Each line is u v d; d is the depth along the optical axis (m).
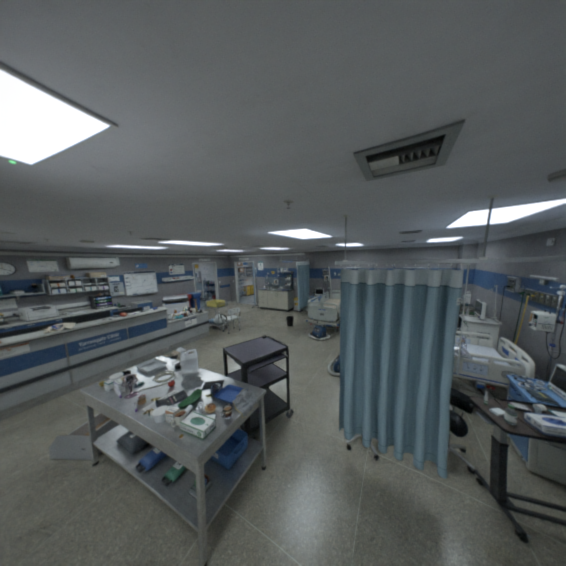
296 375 3.971
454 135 0.711
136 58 0.446
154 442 1.734
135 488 2.146
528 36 0.446
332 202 1.497
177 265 8.241
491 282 4.671
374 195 1.356
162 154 0.797
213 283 11.260
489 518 1.900
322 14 0.371
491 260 1.541
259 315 8.292
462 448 2.425
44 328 3.658
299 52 0.425
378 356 2.096
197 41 0.409
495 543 1.767
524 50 0.470
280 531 1.772
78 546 1.819
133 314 4.465
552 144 0.859
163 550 1.725
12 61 0.486
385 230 3.157
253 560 1.637
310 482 2.107
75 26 0.407
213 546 1.716
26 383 3.335
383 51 0.433
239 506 1.939
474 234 4.283
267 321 7.465
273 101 0.541
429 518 1.865
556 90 0.589
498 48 0.457
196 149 0.760
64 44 0.437
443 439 1.830
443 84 0.520
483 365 2.803
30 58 0.473
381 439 2.061
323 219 2.141
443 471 1.866
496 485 1.922
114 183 1.095
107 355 4.084
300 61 0.442
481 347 3.346
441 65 0.473
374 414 2.198
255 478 2.156
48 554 1.811
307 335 6.021
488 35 0.430
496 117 0.658
